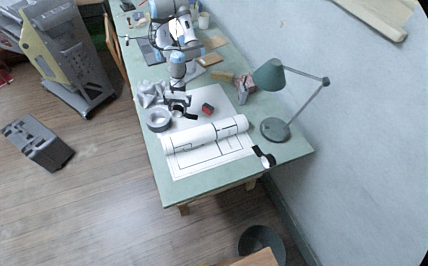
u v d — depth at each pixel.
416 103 0.570
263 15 1.091
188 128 1.008
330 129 0.891
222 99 1.122
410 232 0.677
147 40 1.388
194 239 1.416
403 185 0.666
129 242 1.391
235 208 1.541
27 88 2.157
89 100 1.842
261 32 1.150
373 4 0.618
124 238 1.403
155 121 1.025
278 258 1.181
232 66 1.286
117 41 1.490
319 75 0.865
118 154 1.759
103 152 1.765
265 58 1.186
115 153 1.763
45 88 2.132
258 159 0.930
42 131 1.505
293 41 0.947
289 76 1.041
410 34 0.535
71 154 1.695
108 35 1.300
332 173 0.950
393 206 0.717
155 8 0.827
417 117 0.577
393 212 0.722
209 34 1.479
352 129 0.790
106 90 1.952
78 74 1.616
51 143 1.474
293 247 1.405
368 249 0.869
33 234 1.394
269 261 0.628
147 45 1.356
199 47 0.886
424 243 0.630
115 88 2.192
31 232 1.400
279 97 1.169
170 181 0.860
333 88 0.819
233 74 1.244
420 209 0.630
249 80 1.124
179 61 0.796
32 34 1.218
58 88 2.002
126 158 1.741
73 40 1.448
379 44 0.619
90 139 1.832
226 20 1.489
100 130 1.889
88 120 1.948
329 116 0.877
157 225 1.458
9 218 1.443
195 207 1.536
